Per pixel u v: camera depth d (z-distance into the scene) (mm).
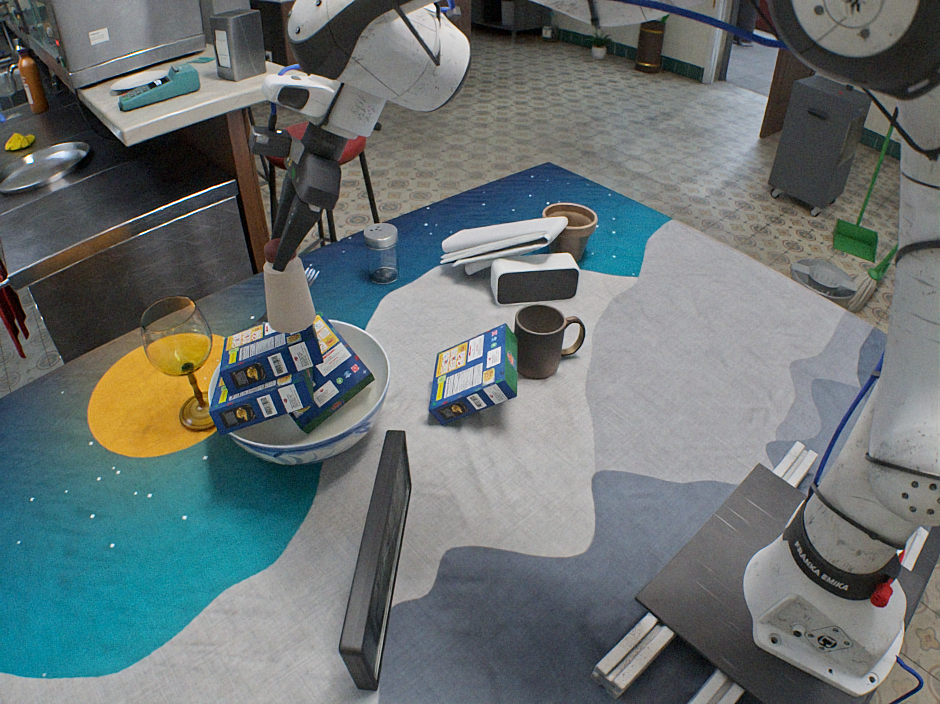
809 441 884
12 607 627
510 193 1486
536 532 767
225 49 1161
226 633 643
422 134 3836
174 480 807
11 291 1147
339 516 777
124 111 1082
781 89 3935
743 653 589
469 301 1138
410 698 600
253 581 698
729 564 676
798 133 2964
